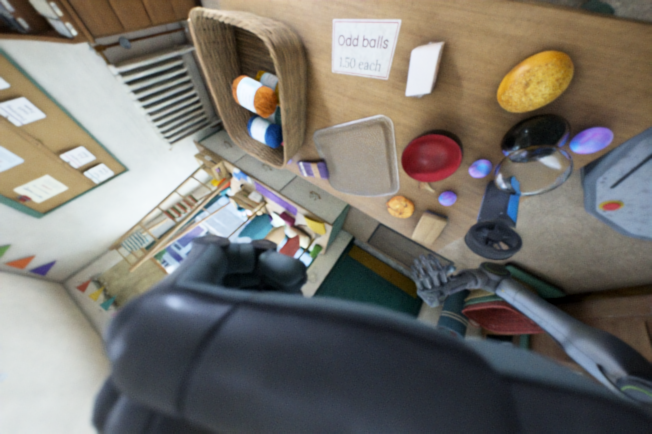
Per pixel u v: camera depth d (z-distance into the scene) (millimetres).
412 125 420
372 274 2173
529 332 1198
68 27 920
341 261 2238
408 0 298
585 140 273
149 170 1940
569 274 1120
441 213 533
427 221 543
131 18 1060
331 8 361
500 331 1372
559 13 235
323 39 405
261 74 504
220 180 2035
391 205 606
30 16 933
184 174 2275
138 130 1695
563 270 1124
